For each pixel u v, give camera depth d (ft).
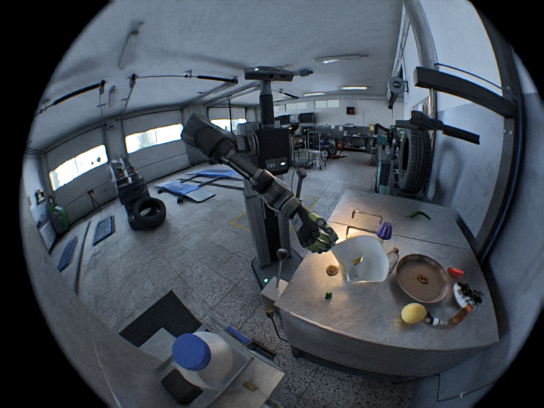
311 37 7.111
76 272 2.517
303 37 7.143
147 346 1.043
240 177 13.754
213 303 3.487
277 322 3.102
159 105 15.233
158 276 4.050
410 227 2.040
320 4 3.573
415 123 0.910
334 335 1.040
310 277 1.485
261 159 2.183
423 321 0.815
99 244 4.971
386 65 9.783
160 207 7.394
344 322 1.016
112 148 11.533
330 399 1.381
